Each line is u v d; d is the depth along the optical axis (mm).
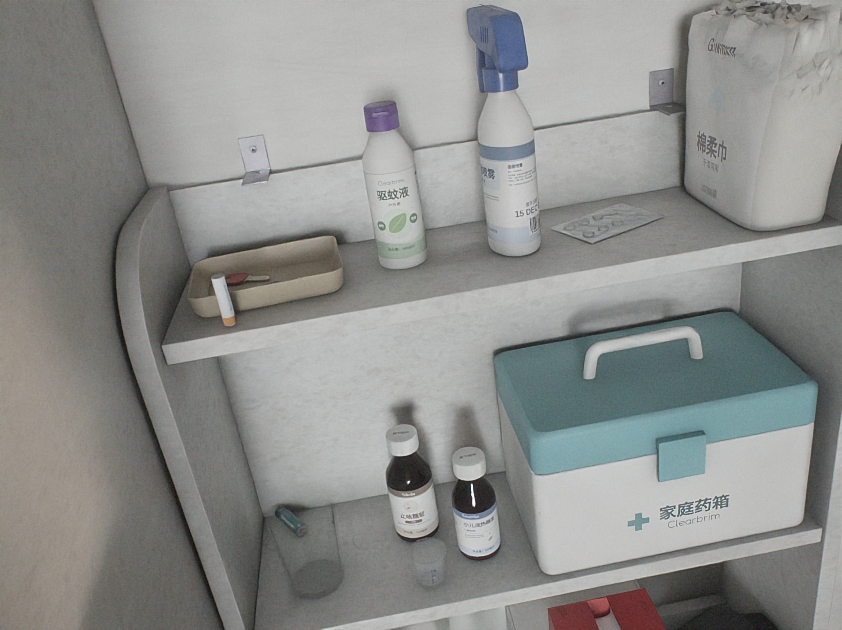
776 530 744
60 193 497
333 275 618
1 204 412
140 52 661
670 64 727
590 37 706
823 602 779
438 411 836
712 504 713
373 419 829
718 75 624
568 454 666
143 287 569
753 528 734
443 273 638
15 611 354
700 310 825
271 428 817
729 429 677
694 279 807
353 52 684
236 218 714
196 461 629
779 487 715
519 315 798
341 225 730
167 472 615
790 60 538
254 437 819
